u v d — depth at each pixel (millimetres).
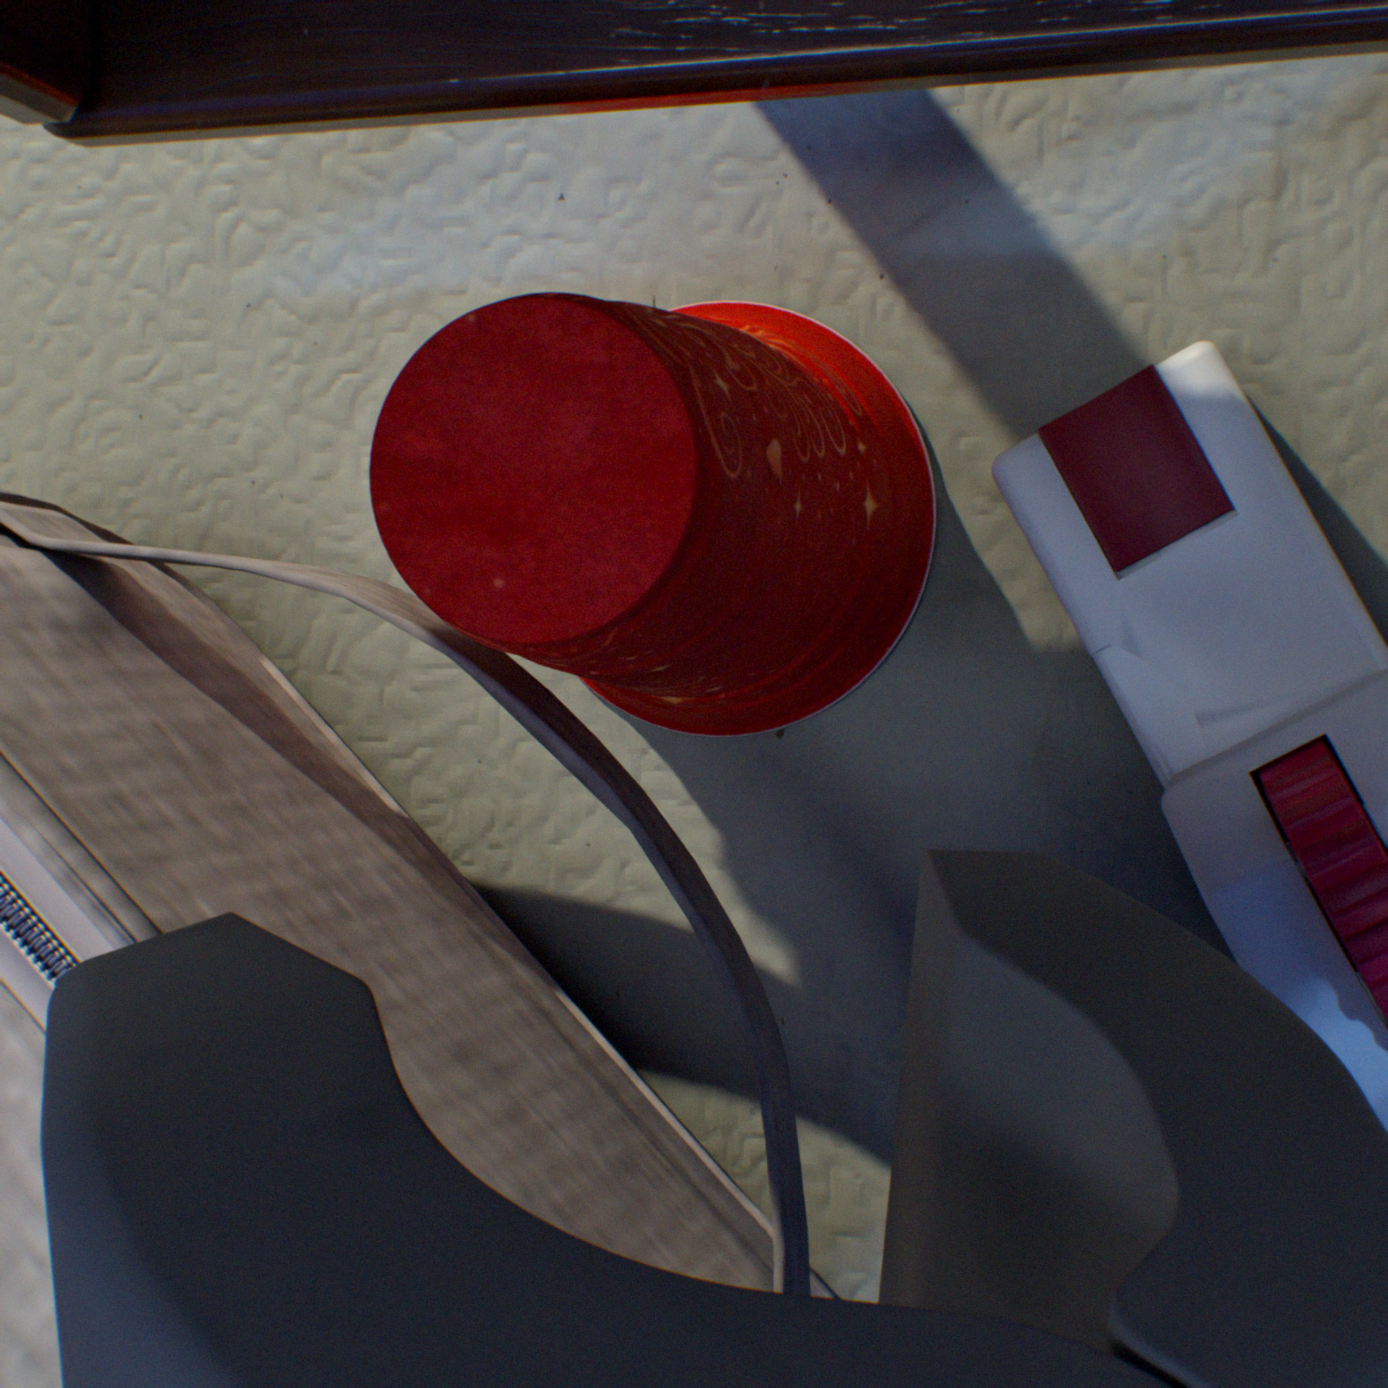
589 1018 433
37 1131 311
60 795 326
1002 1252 194
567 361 318
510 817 437
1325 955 330
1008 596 412
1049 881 208
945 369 415
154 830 340
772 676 394
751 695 401
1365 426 396
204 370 452
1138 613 374
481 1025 374
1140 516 375
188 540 453
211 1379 135
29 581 372
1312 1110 164
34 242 461
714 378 329
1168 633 373
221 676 406
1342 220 397
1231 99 401
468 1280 143
